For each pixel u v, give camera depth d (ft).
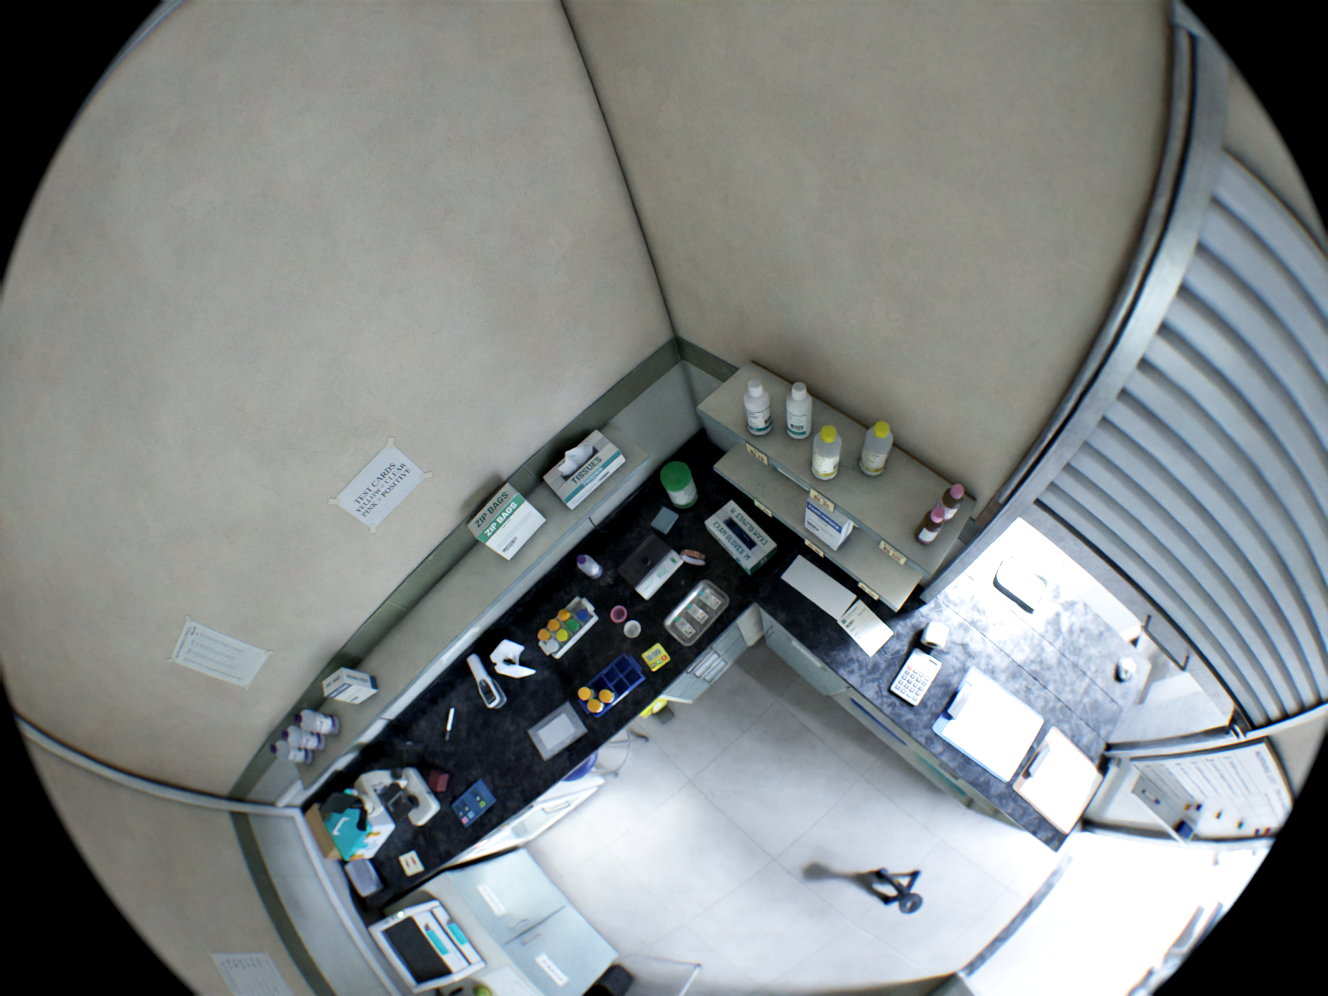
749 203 2.234
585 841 5.562
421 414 2.868
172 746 1.693
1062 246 1.024
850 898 4.140
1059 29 0.357
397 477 2.975
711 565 4.817
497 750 4.161
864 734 5.610
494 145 2.054
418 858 3.441
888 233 1.704
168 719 1.666
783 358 3.206
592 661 4.536
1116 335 0.975
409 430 2.860
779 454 3.017
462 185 2.101
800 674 6.101
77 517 0.752
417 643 3.519
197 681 1.980
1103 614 4.160
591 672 4.471
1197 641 1.003
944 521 2.453
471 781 3.988
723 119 1.819
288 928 1.528
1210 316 0.529
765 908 4.383
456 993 2.337
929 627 3.420
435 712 4.545
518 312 2.978
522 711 4.373
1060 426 1.478
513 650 4.640
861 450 2.872
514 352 3.160
